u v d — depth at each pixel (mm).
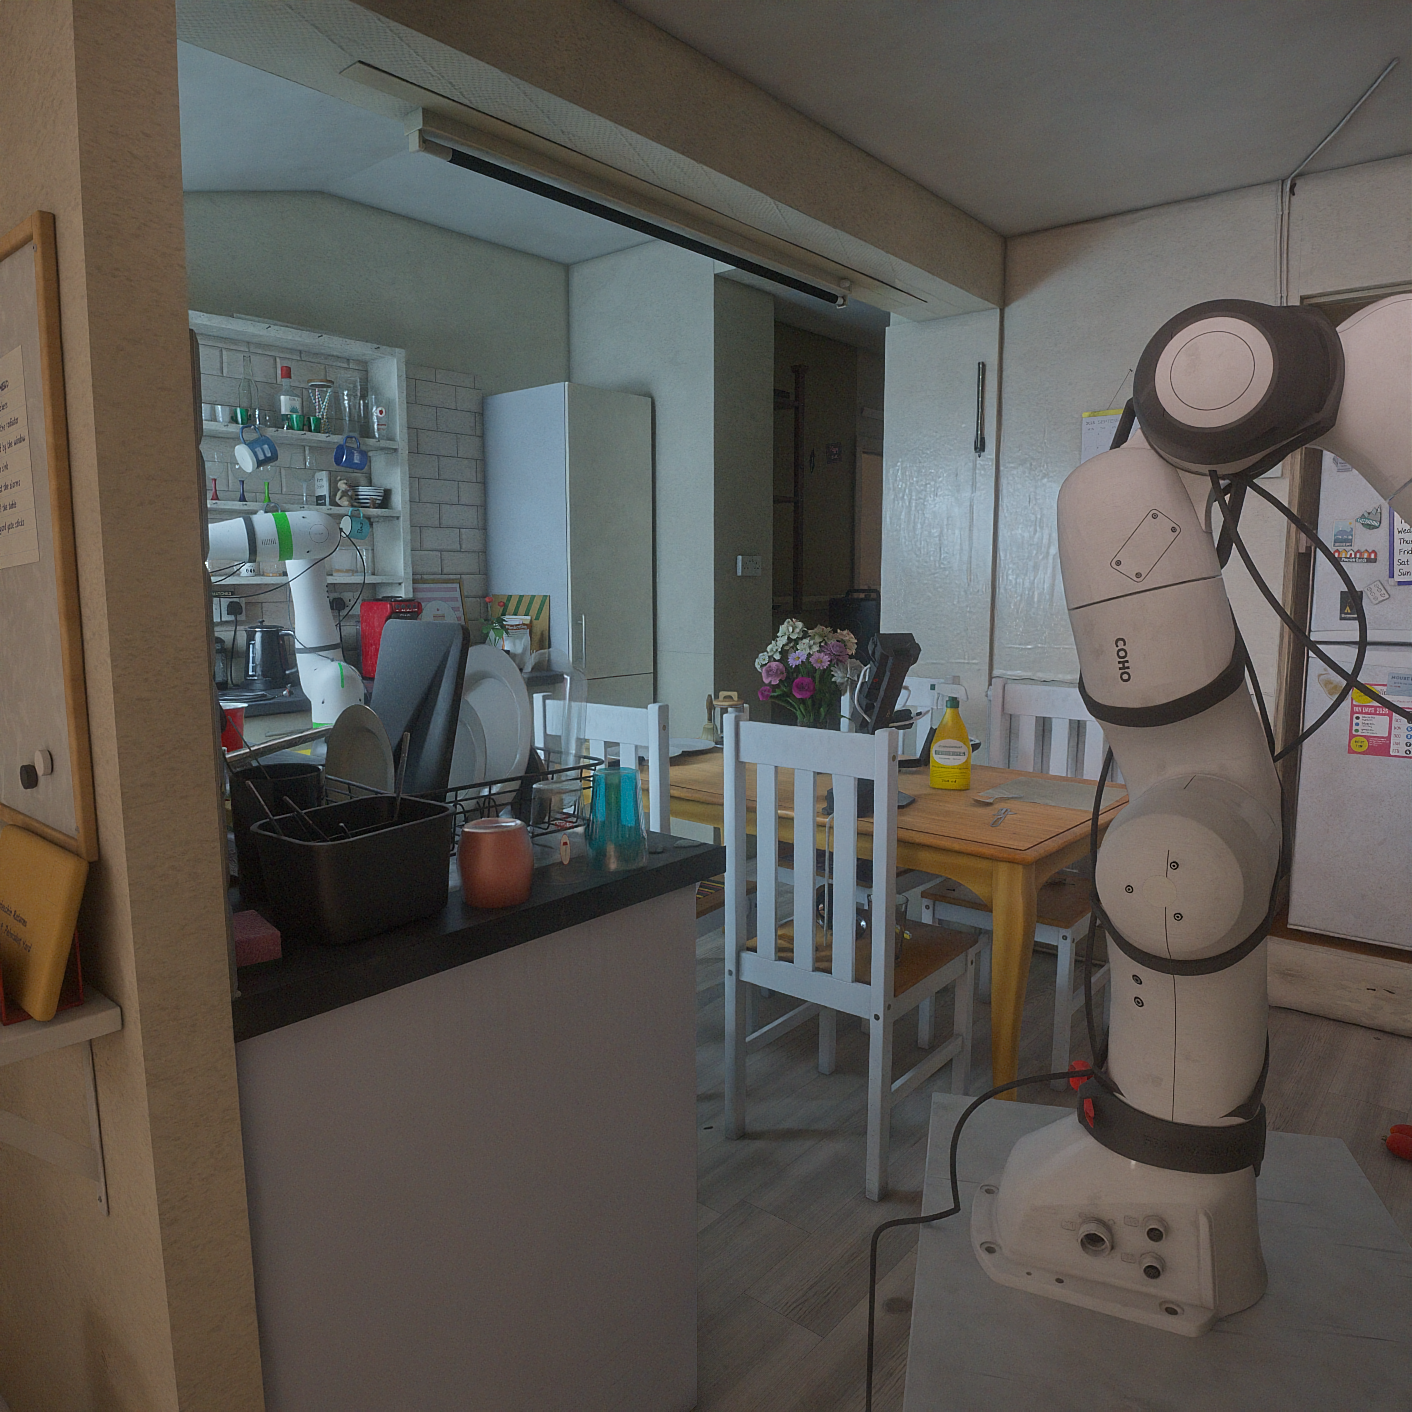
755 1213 2063
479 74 1784
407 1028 1101
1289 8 1950
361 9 1569
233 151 3031
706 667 4403
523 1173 1250
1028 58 2170
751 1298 1814
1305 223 2790
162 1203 889
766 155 2353
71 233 795
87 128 774
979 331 3421
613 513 4296
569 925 1246
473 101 1885
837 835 2078
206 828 895
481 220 4086
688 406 4318
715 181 2285
